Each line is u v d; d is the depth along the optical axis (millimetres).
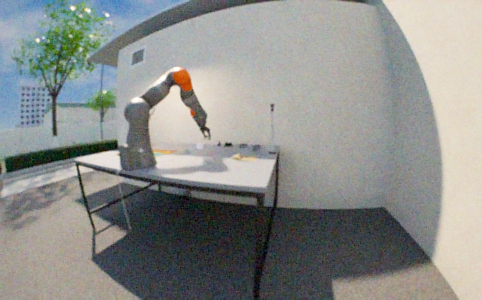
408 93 1127
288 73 1761
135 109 871
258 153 1363
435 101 744
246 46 1847
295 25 1634
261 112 1918
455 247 354
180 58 2127
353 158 1669
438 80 659
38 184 2047
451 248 390
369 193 1644
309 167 1840
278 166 1863
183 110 2216
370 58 1429
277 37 1724
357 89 1548
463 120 448
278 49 1747
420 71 869
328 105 1682
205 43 1990
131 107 867
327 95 1669
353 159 1670
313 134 1779
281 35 1706
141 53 2435
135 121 882
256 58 1838
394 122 1446
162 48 2196
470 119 377
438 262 466
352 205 1728
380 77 1428
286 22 1658
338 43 1523
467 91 367
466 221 329
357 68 1507
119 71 2548
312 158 1817
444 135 669
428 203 803
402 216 1161
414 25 741
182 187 765
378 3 1170
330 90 1650
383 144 1528
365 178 1645
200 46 2016
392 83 1384
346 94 1599
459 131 498
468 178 390
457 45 338
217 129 2106
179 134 2287
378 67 1414
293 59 1717
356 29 1412
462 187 439
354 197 1711
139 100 910
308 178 1859
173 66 2176
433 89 744
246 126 1993
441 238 534
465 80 364
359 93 1548
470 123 380
